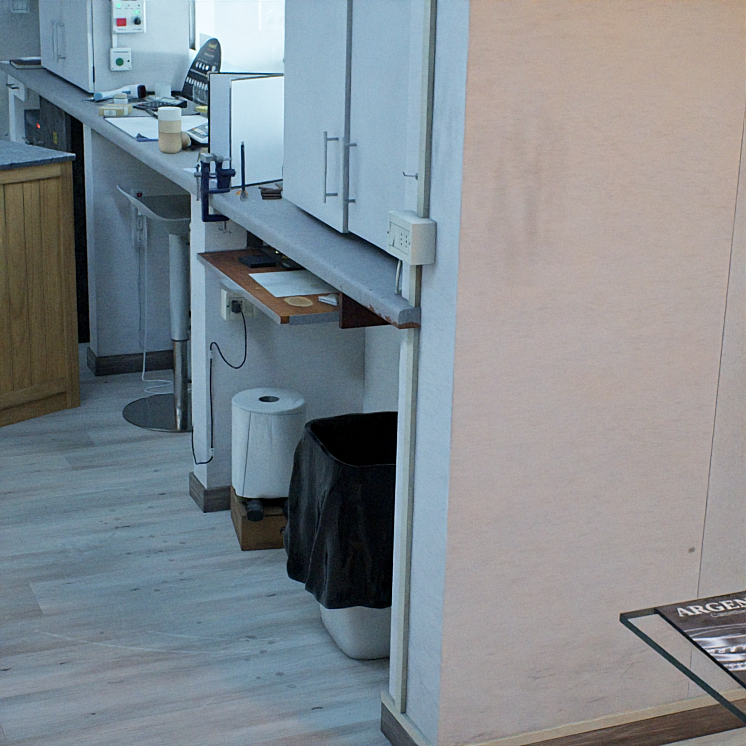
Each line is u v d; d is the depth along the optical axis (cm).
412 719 324.0
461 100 274.9
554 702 322.0
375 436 385.7
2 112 807.1
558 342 296.3
